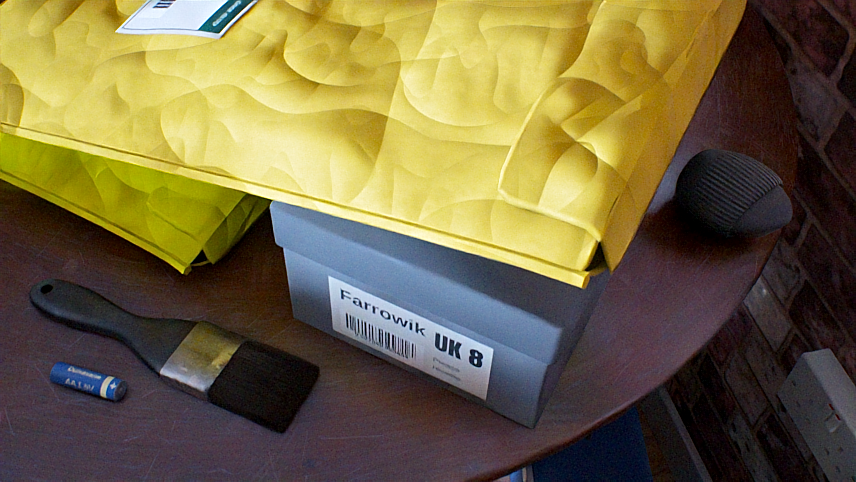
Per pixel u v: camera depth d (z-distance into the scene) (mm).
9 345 590
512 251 412
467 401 574
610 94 452
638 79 460
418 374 583
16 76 594
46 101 578
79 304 598
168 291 627
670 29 492
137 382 574
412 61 489
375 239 510
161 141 526
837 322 912
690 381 1273
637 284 649
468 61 479
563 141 434
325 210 462
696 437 1283
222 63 533
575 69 468
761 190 649
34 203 682
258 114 504
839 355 918
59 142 557
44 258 644
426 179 447
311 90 500
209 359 569
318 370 586
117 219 633
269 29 547
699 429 1269
